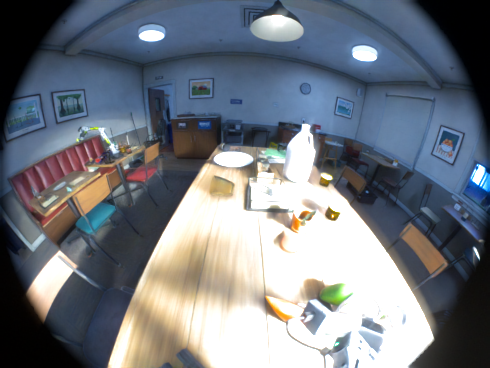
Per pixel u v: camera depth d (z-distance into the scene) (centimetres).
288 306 19.6
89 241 92.4
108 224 122.8
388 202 204.5
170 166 294.3
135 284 79.4
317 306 11.4
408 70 100.9
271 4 84.9
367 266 27.9
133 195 188.8
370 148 286.9
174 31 134.5
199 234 39.7
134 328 13.4
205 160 333.4
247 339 16.2
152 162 312.1
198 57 251.0
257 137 359.5
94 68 118.4
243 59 257.9
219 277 28.4
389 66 126.3
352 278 25.8
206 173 75.8
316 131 311.2
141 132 314.4
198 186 63.6
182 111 320.6
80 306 39.2
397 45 62.7
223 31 154.8
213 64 262.8
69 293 41.3
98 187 72.5
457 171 65.4
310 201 57.7
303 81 280.0
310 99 302.4
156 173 261.0
